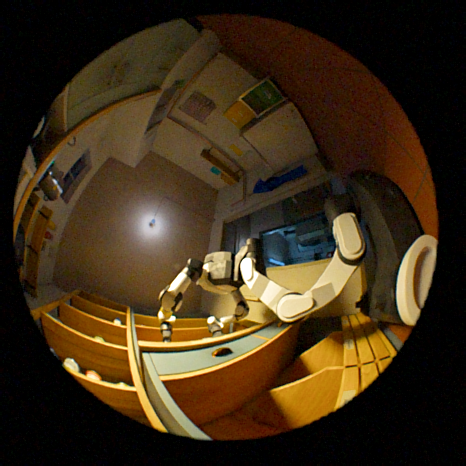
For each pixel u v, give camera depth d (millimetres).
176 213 2068
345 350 125
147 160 1844
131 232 1451
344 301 533
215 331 681
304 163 1314
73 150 378
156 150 1951
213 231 2437
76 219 820
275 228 2858
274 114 882
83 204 928
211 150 1995
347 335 211
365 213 273
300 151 1220
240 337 479
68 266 595
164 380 106
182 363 206
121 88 209
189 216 2242
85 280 758
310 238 3213
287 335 531
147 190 1765
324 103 287
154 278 1510
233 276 748
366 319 234
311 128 881
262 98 824
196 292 1896
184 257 1954
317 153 1168
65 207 593
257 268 647
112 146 1127
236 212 2095
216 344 385
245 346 377
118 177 1407
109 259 1121
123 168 1482
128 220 1452
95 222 1062
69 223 717
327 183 1465
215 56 437
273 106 885
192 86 897
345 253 298
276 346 427
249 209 1887
